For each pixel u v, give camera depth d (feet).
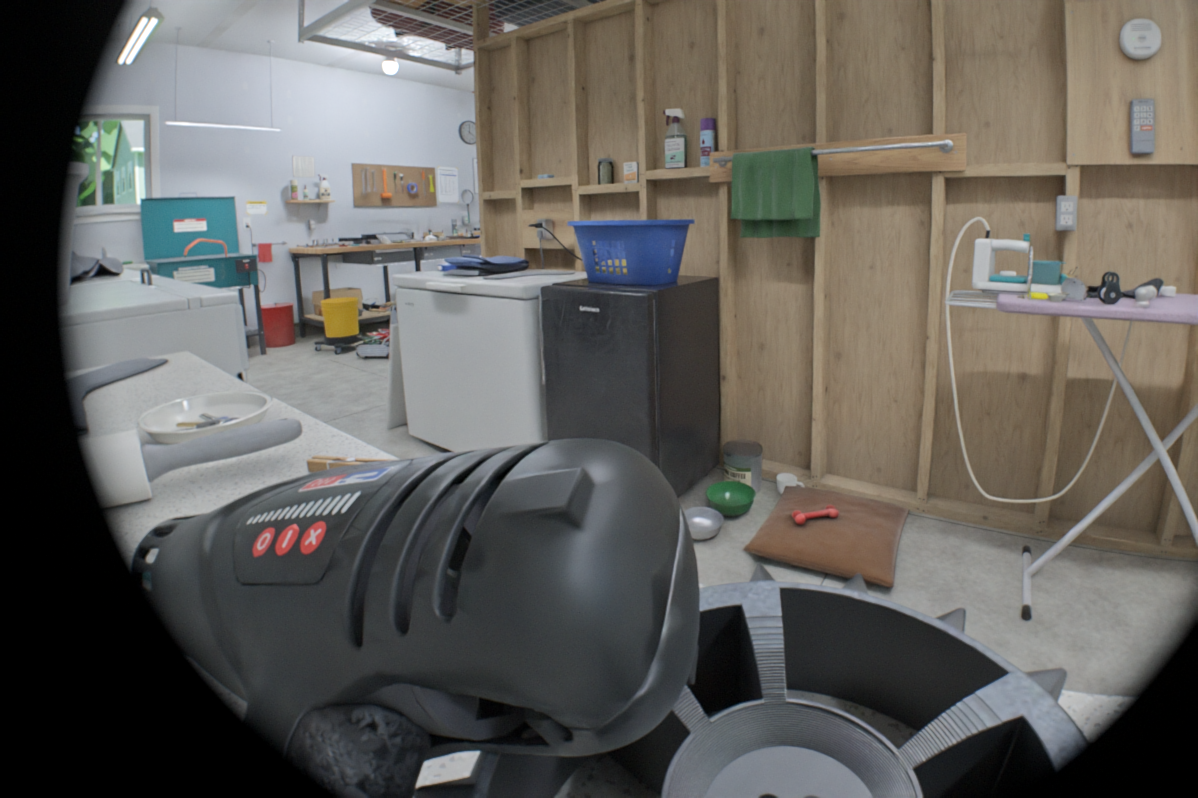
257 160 15.263
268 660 0.346
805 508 5.890
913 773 0.415
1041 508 5.523
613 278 6.576
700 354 6.886
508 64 9.480
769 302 7.319
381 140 18.755
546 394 6.783
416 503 0.372
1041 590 4.676
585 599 0.313
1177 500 4.771
